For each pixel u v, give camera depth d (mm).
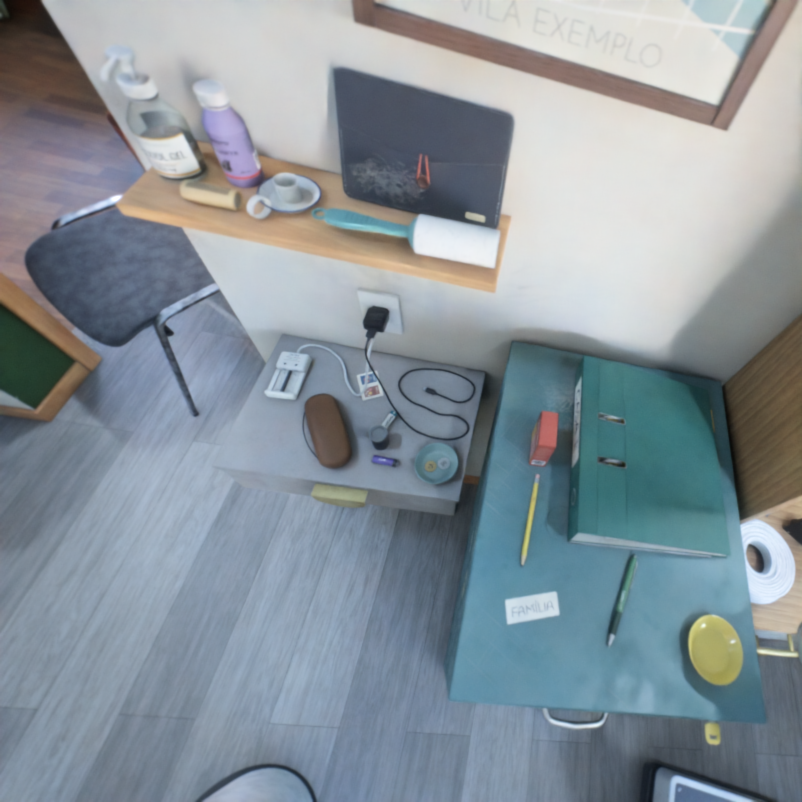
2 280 1300
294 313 922
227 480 1565
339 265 792
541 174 611
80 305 1323
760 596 954
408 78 520
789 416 780
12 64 2339
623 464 799
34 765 1133
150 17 488
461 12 453
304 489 914
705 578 751
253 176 574
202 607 1370
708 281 756
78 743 1169
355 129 548
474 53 475
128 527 1431
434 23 456
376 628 1442
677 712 641
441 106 529
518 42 471
